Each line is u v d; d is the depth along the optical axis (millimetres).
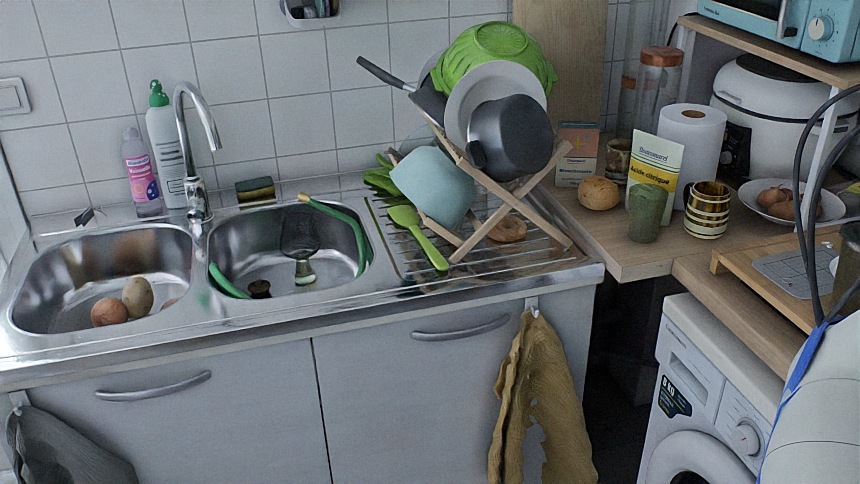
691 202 1402
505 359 1453
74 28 1457
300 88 1653
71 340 1214
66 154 1579
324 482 1502
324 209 1640
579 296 1436
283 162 1732
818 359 546
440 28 1673
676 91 1677
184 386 1250
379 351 1365
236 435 1372
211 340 1223
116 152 1608
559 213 1566
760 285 1172
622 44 1824
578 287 1423
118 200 1665
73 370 1178
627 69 1865
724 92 1551
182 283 1622
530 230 1514
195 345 1219
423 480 1584
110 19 1467
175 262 1622
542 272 1358
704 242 1401
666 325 1372
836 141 1491
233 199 1673
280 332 1254
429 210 1347
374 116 1738
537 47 1451
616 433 2169
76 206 1644
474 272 1372
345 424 1435
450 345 1407
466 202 1377
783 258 1239
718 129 1433
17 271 1416
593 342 2349
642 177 1458
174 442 1339
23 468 1204
